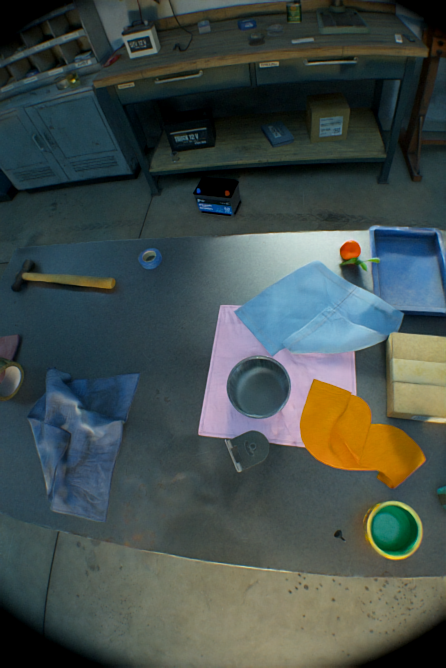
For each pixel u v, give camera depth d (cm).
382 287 75.6
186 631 112.7
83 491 64.2
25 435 72.5
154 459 65.5
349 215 200.7
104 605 120.9
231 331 76.8
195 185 238.9
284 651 104.2
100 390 74.8
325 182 218.6
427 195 199.3
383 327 70.2
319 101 193.7
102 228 233.0
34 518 62.9
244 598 116.3
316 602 111.7
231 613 114.2
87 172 245.3
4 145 223.4
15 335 85.4
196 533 57.7
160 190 242.0
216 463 63.3
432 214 191.1
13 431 73.4
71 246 101.1
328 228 198.2
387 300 73.7
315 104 192.5
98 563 129.8
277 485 59.6
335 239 85.1
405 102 160.6
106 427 68.1
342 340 69.7
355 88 214.9
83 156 231.7
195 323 79.6
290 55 144.4
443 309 67.1
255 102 234.2
